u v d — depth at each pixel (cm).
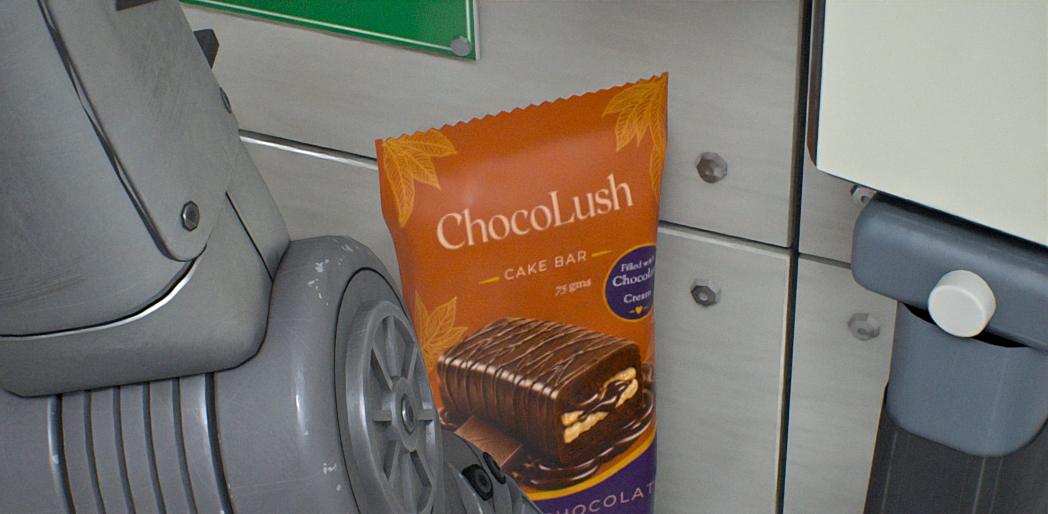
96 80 32.2
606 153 60.8
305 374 35.7
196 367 35.6
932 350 55.0
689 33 63.2
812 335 68.2
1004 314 53.6
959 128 51.5
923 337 54.9
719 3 62.2
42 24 31.3
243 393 35.9
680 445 72.8
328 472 35.7
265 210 36.9
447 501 45.1
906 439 56.5
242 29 68.9
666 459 73.4
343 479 36.0
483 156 59.9
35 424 36.7
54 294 33.8
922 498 57.0
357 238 72.4
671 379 71.2
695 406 71.6
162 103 33.6
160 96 33.6
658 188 61.6
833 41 52.0
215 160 35.2
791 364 69.7
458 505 46.3
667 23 63.2
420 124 68.7
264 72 69.6
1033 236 52.1
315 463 35.6
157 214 33.6
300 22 67.5
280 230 37.2
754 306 68.2
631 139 61.0
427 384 39.8
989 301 53.3
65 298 33.8
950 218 54.3
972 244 53.6
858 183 54.0
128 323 34.2
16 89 31.6
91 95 32.2
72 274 33.5
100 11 32.1
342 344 36.8
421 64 67.2
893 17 50.7
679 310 69.4
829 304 67.2
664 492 74.4
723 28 62.7
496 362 62.8
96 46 32.1
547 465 65.6
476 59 66.0
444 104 67.9
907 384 55.9
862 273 55.2
